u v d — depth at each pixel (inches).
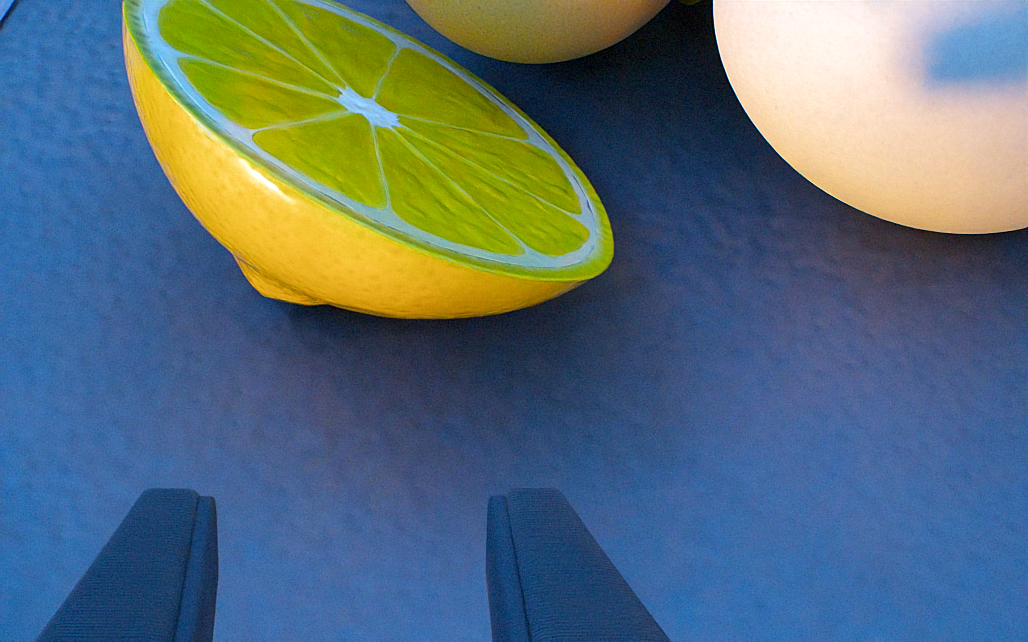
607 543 7.90
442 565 7.82
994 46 7.76
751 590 7.76
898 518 8.00
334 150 7.71
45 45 9.83
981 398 8.42
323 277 7.50
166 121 7.49
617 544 7.90
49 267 8.83
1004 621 7.68
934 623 7.67
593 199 8.66
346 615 7.66
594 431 8.28
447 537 7.91
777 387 8.45
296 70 8.23
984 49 7.76
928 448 8.24
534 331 8.63
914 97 7.84
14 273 8.81
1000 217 8.38
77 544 7.85
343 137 7.86
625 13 8.77
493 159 8.47
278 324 8.63
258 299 8.73
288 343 8.56
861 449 8.23
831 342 8.62
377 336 8.60
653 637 4.52
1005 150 7.98
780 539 7.93
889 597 7.75
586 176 9.27
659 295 8.78
